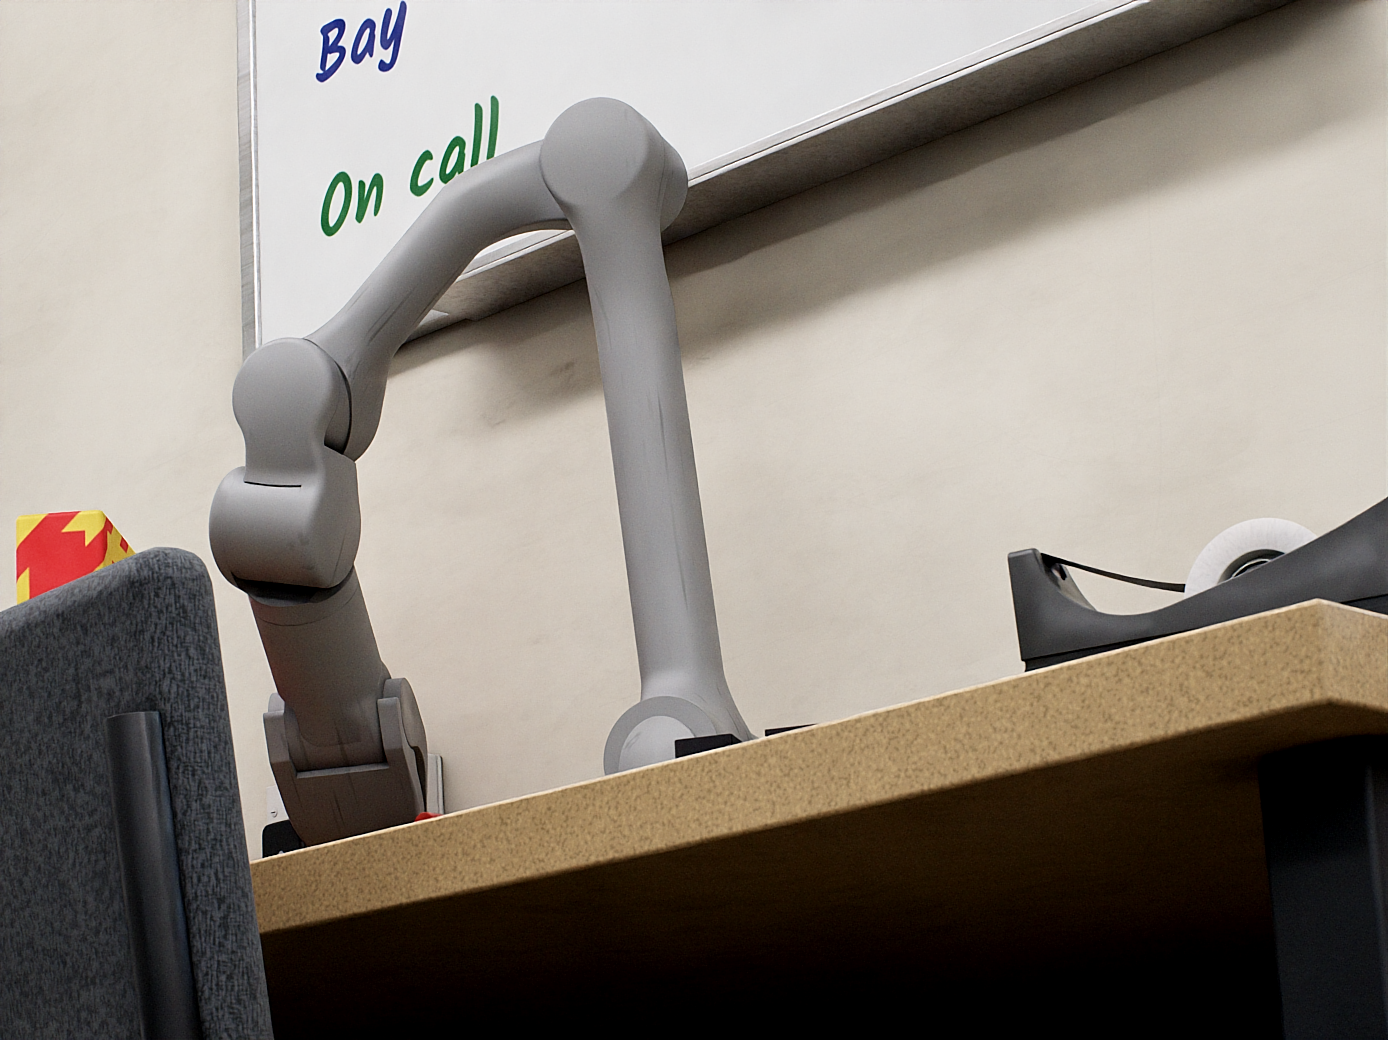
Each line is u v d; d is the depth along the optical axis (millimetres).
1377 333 1582
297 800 1875
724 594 1883
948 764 943
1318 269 1613
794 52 1889
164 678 1007
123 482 2339
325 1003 1376
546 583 1994
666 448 1703
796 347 1870
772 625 1851
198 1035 984
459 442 2073
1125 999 1543
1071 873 1129
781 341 1879
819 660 1821
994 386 1758
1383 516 987
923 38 1816
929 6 1816
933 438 1784
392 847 1116
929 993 1481
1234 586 1005
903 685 1774
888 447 1807
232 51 2322
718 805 1007
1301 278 1620
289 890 1154
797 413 1862
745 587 1871
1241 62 1667
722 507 1894
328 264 2180
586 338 2001
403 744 1852
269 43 2269
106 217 2408
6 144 2529
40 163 2487
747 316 1903
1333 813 902
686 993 1416
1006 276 1763
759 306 1897
